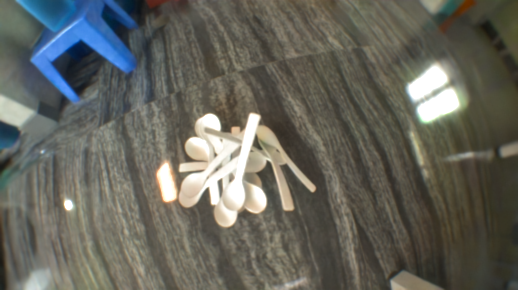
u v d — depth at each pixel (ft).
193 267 1.057
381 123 1.332
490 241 0.959
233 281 1.038
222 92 1.371
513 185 1.134
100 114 1.328
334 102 1.366
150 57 1.472
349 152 1.268
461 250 0.997
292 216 1.157
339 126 1.317
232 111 1.333
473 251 0.968
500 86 1.716
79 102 1.366
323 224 1.142
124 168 1.216
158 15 1.641
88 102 1.363
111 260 1.024
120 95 1.373
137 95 1.369
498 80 1.763
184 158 1.244
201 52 1.474
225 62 1.443
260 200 1.078
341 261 1.070
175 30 1.559
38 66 0.790
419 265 1.013
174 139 1.277
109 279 0.975
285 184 0.949
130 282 0.989
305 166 1.240
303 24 1.587
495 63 1.956
